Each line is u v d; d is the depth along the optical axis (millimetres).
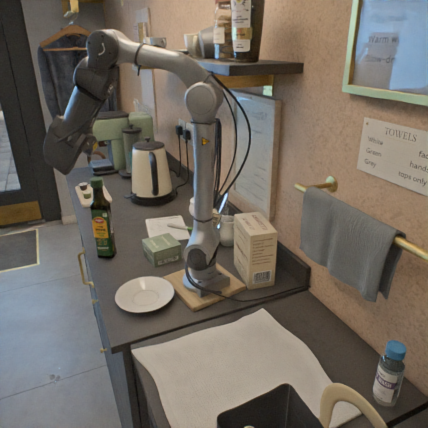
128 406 918
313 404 649
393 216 680
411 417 630
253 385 686
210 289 913
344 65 724
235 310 886
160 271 1032
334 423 616
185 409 641
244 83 937
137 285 952
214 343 781
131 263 1070
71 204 3287
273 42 923
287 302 907
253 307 891
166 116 1846
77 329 2120
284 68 814
